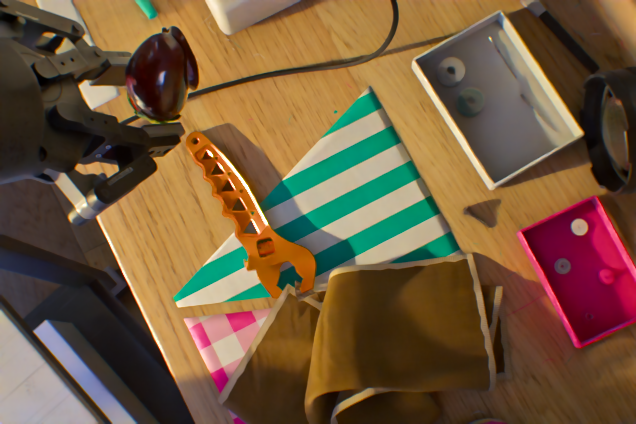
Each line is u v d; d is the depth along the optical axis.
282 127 0.670
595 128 0.653
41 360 0.689
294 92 0.674
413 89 0.672
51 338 1.065
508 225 0.653
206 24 0.685
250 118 0.672
